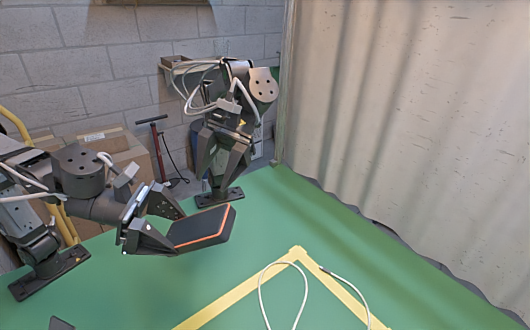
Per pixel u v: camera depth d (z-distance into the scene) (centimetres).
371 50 82.4
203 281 78.6
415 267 86.0
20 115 164.2
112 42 178.4
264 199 110.1
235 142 54.4
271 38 259.9
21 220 65.3
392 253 90.3
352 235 96.1
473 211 75.5
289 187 117.5
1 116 158.6
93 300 72.3
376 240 94.7
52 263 74.8
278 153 127.6
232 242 91.0
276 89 52.0
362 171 101.0
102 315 69.2
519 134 62.4
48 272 74.9
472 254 77.8
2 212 62.1
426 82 74.2
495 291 75.4
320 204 109.2
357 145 96.9
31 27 150.4
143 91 205.1
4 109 101.5
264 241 92.0
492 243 73.6
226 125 55.1
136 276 78.8
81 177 41.4
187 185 240.8
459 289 80.2
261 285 78.4
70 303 71.3
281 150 128.1
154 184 54.0
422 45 70.9
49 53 160.4
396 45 77.1
